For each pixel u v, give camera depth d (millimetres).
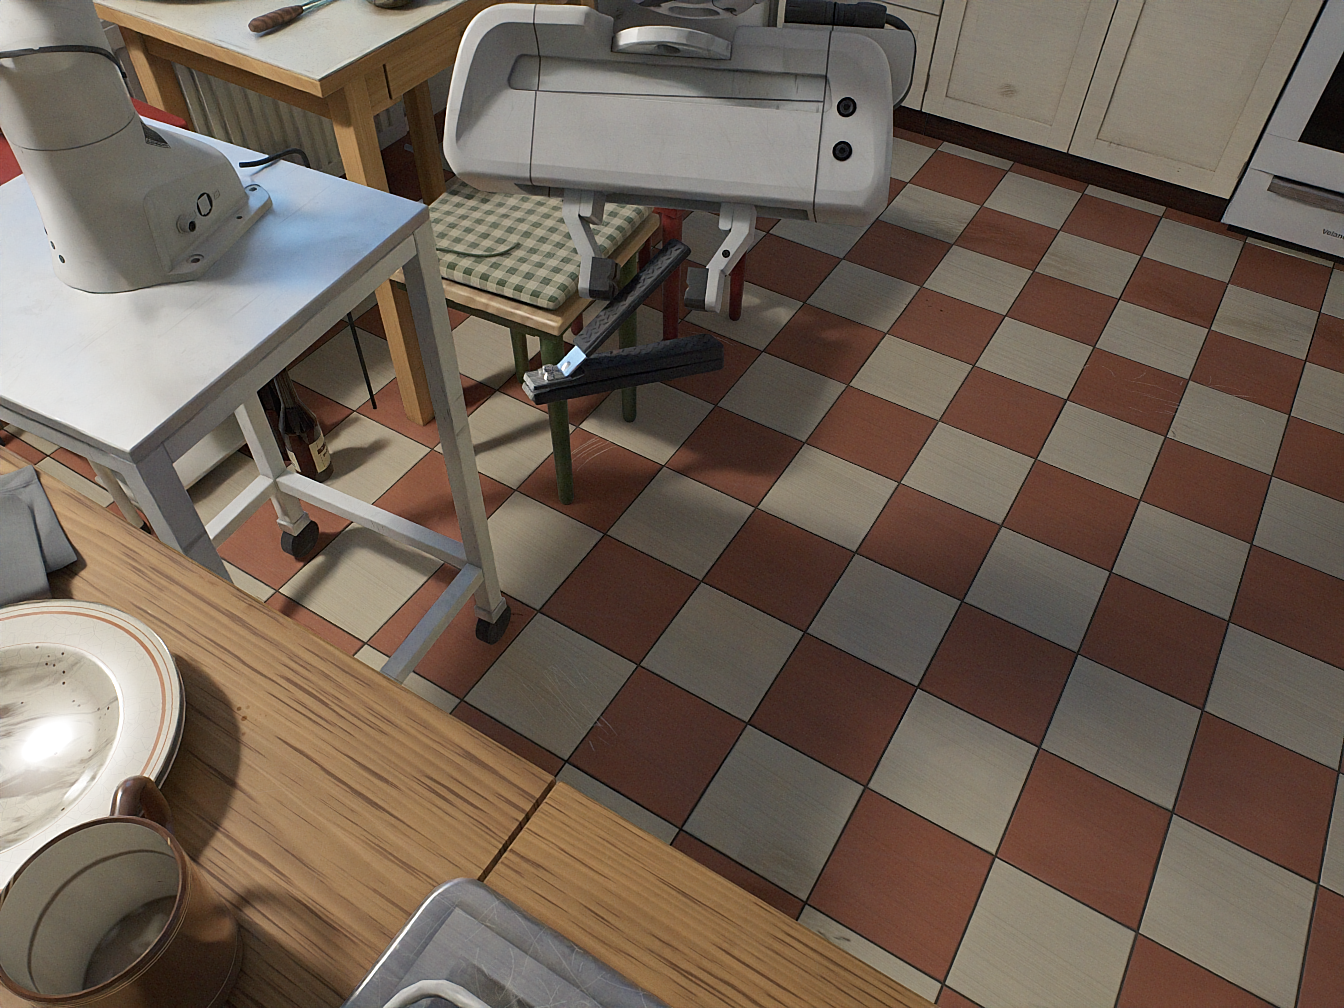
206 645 632
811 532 1858
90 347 927
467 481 1387
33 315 956
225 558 1791
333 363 2143
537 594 1751
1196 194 2547
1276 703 1633
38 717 579
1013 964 1358
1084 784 1533
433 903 525
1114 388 2134
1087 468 1978
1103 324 2279
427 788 571
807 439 2019
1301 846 1474
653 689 1630
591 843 552
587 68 446
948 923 1392
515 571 1783
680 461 1969
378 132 2407
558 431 1738
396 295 1788
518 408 2061
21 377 898
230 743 587
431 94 2660
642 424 2036
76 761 562
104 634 603
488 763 582
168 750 552
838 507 1898
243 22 1518
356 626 1700
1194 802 1517
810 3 437
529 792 571
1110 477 1963
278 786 570
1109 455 2003
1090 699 1632
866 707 1615
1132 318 2296
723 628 1711
